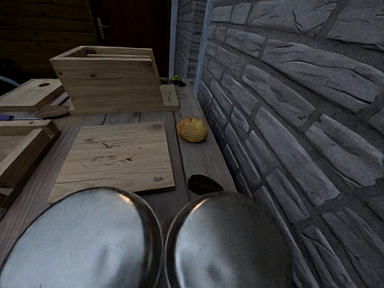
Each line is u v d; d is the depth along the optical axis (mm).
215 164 268
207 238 100
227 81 403
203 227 107
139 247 88
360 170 118
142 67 267
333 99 139
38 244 74
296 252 189
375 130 107
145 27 1501
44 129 215
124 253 83
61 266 69
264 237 107
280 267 92
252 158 315
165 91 419
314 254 162
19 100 275
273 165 249
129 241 89
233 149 399
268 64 237
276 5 199
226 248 96
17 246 72
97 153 215
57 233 81
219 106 480
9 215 136
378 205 104
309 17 152
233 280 82
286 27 187
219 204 125
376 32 97
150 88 308
